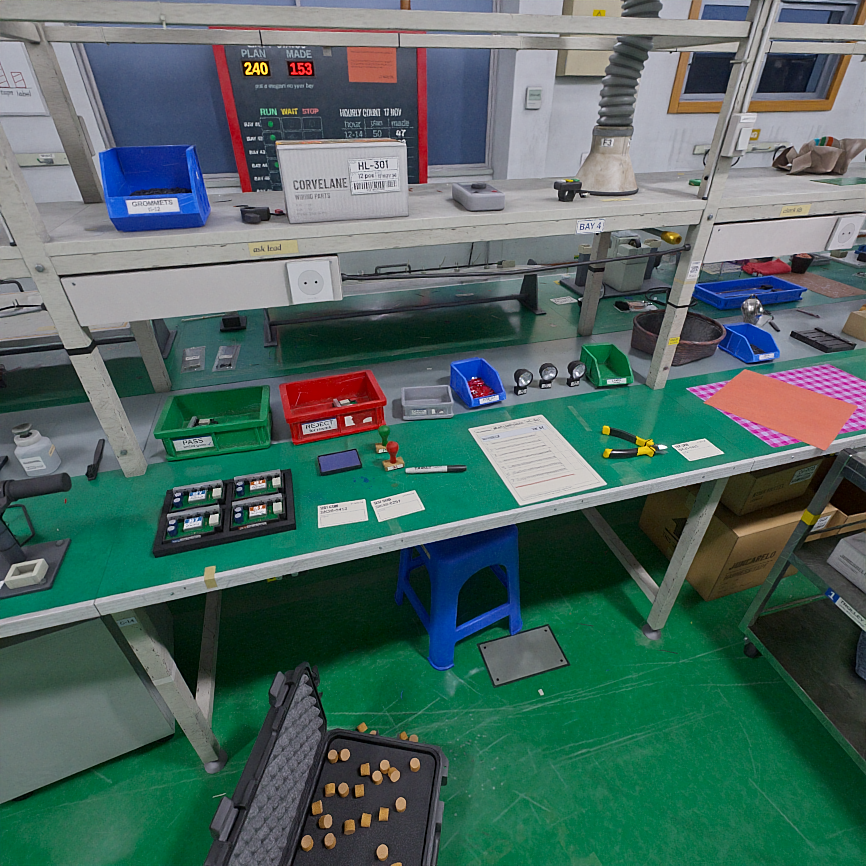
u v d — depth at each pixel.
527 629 1.688
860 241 5.003
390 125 3.204
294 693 1.072
